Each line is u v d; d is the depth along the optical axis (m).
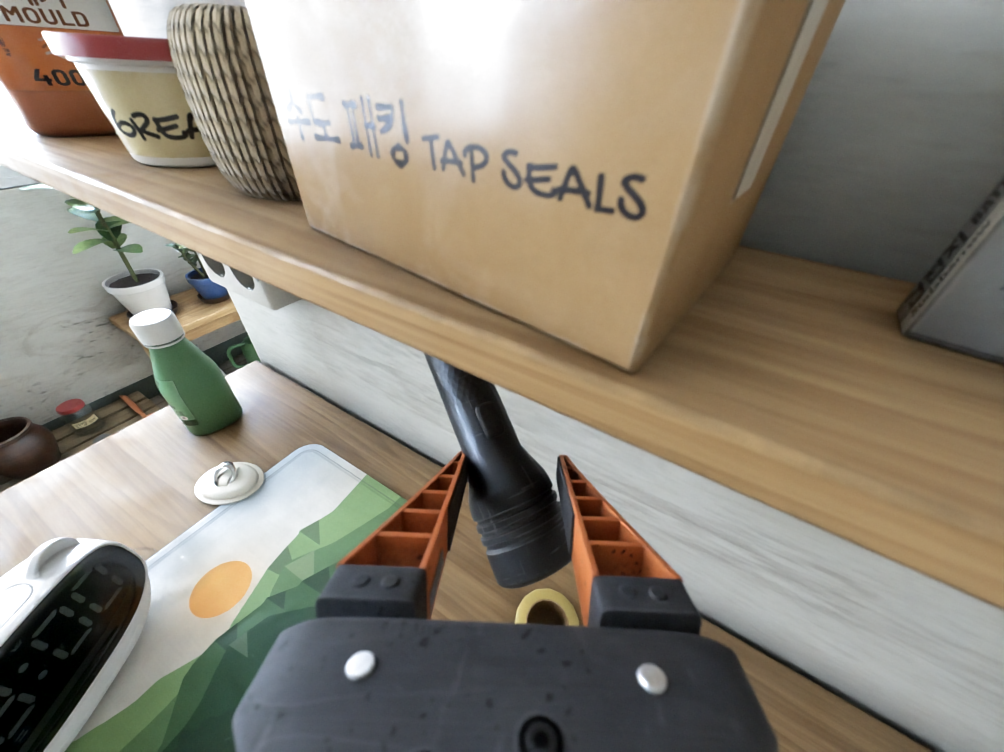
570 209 0.083
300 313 0.444
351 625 0.089
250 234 0.154
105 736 0.261
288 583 0.341
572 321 0.098
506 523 0.171
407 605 0.099
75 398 1.450
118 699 0.276
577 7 0.065
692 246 0.084
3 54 0.245
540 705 0.073
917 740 0.290
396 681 0.076
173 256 1.552
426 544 0.125
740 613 0.319
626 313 0.087
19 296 1.242
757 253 0.165
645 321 0.085
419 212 0.114
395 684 0.076
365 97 0.105
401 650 0.083
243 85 0.154
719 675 0.081
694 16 0.056
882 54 0.129
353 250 0.146
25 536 0.364
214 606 0.324
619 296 0.086
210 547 0.362
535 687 0.076
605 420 0.100
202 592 0.332
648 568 0.122
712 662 0.084
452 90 0.087
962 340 0.109
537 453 0.348
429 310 0.115
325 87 0.113
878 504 0.074
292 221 0.168
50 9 0.248
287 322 0.474
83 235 1.316
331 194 0.138
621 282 0.084
